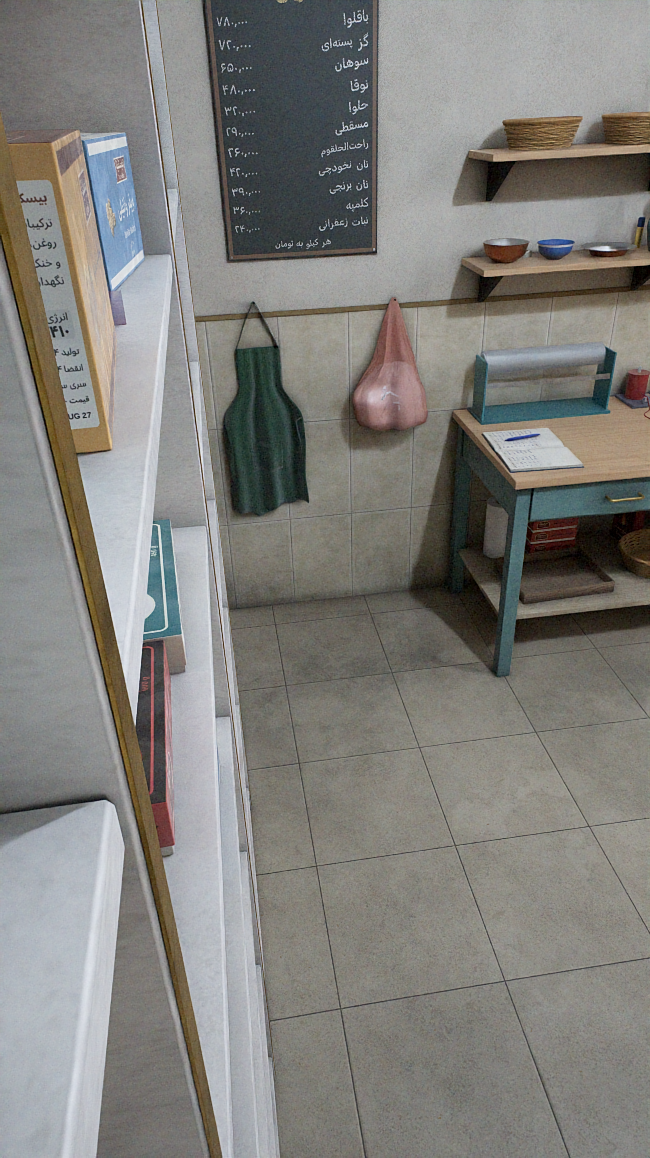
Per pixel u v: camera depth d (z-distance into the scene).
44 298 0.313
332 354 2.787
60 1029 0.130
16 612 0.147
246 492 2.974
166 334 0.576
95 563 0.156
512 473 2.446
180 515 0.973
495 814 2.300
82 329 0.322
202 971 0.476
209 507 1.758
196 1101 0.250
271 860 2.184
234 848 0.946
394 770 2.462
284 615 3.231
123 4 0.708
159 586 0.775
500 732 2.595
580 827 2.252
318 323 2.724
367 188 2.516
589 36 2.410
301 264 2.615
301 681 2.856
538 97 2.472
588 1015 1.799
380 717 2.676
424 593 3.342
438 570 3.341
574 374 2.970
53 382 0.135
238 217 2.502
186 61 2.285
